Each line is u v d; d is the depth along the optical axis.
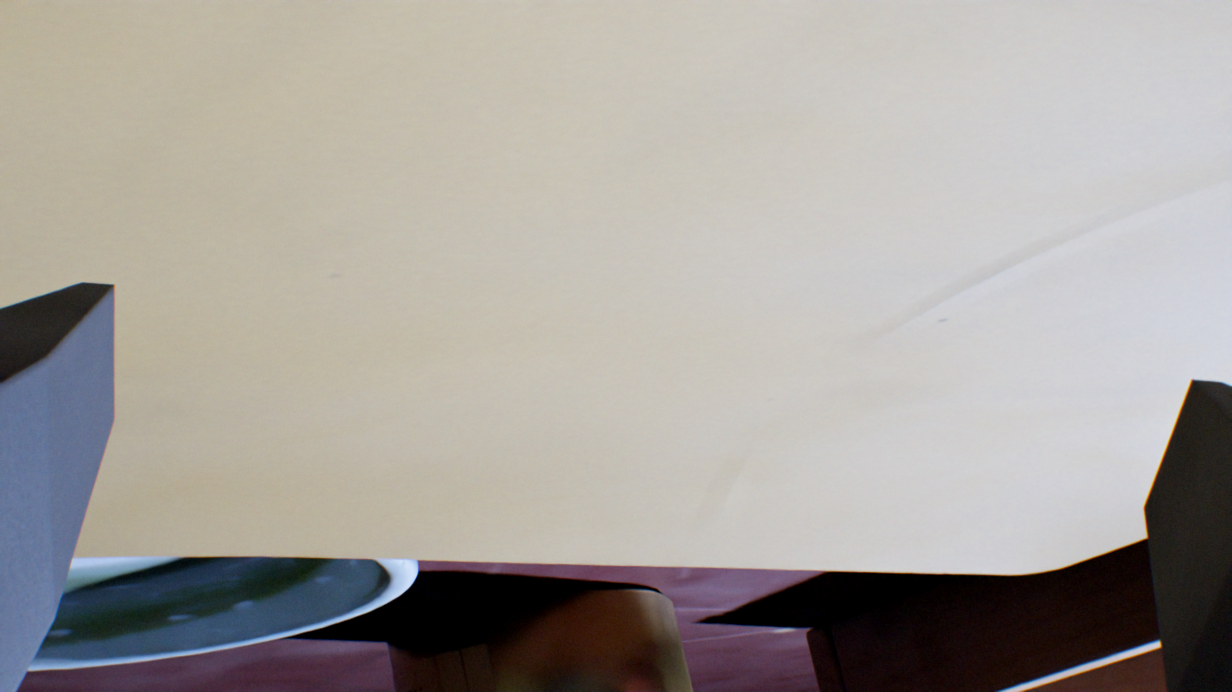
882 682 0.568
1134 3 0.181
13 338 0.107
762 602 0.551
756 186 0.212
